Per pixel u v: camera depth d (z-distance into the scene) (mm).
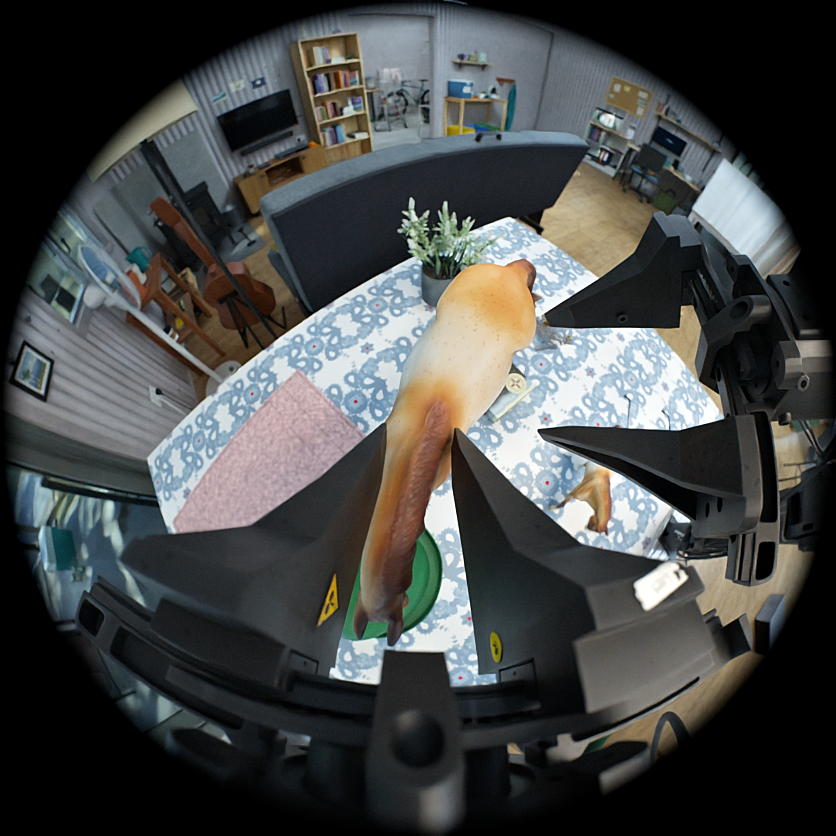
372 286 627
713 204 948
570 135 860
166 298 958
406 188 730
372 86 2935
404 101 3709
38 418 277
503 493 64
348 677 347
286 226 597
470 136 700
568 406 510
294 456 484
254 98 1168
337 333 580
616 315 112
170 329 1145
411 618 387
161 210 540
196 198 1359
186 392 1361
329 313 602
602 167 2749
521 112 2766
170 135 947
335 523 53
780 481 1043
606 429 82
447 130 2667
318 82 1259
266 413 515
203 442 501
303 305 1076
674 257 72
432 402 107
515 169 886
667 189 2272
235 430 509
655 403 508
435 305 590
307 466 478
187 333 1237
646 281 89
